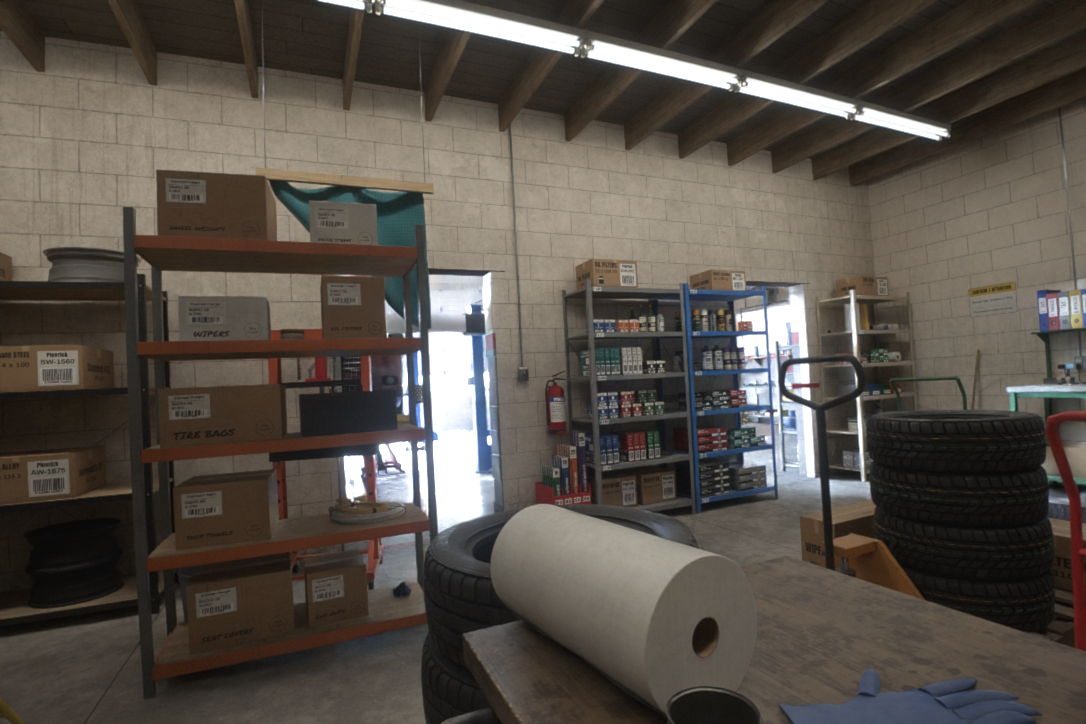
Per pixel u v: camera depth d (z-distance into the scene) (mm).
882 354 5620
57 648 2525
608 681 640
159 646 2522
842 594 847
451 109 4303
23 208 3188
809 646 692
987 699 536
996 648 652
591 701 600
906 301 5955
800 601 831
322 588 2431
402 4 2769
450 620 1024
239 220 2317
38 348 2781
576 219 4718
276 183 3051
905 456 2151
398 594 2726
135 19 3027
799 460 5934
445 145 4272
